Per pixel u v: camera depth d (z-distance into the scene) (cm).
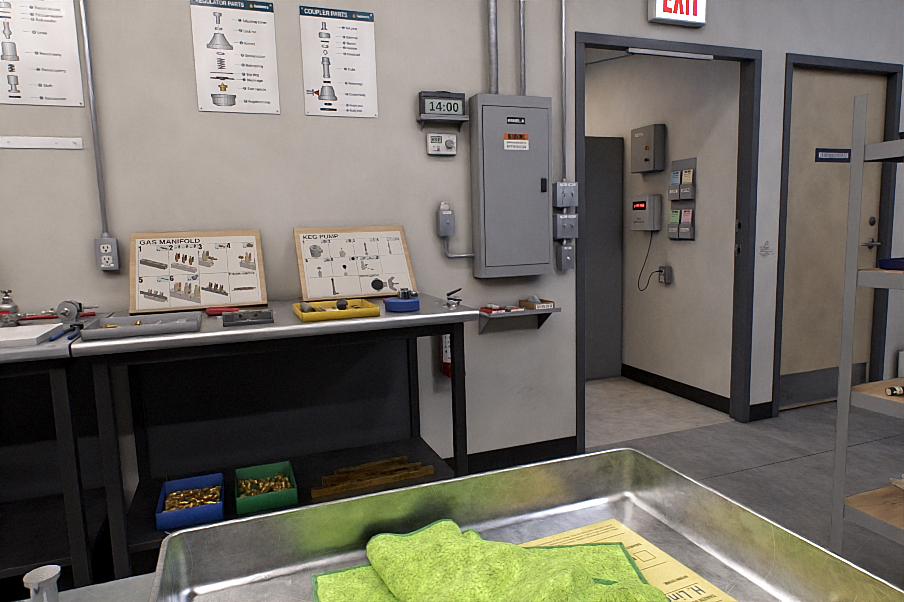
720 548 45.7
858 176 170.4
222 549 43.5
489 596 35.9
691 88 369.9
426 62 255.3
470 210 269.9
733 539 44.5
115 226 220.4
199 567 43.0
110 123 216.2
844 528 224.9
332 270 235.4
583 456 54.3
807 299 359.9
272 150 237.0
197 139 227.0
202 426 234.2
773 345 346.6
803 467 280.7
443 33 256.6
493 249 264.6
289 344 186.4
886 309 377.2
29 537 186.3
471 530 46.0
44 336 165.8
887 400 167.6
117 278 222.5
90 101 210.8
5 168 206.5
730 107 342.8
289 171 240.2
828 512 237.4
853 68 344.7
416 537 46.1
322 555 46.2
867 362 385.5
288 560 45.3
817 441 312.6
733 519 44.5
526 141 264.6
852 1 339.3
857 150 170.1
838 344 373.9
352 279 236.0
